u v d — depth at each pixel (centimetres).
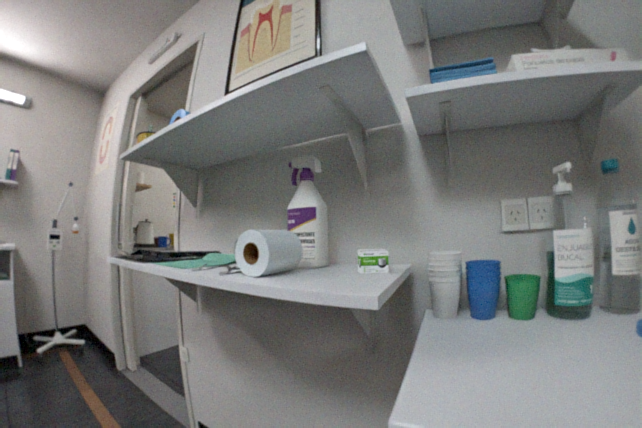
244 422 73.0
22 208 134.9
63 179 166.8
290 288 32.2
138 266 53.2
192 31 116.9
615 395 12.7
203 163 84.2
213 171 89.5
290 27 79.1
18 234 130.8
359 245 60.9
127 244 141.4
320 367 62.1
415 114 44.8
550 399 15.5
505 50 47.7
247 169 81.0
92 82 176.0
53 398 81.3
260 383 70.9
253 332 73.8
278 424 66.4
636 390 12.0
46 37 111.3
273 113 51.7
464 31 51.0
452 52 53.8
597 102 31.2
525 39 45.3
